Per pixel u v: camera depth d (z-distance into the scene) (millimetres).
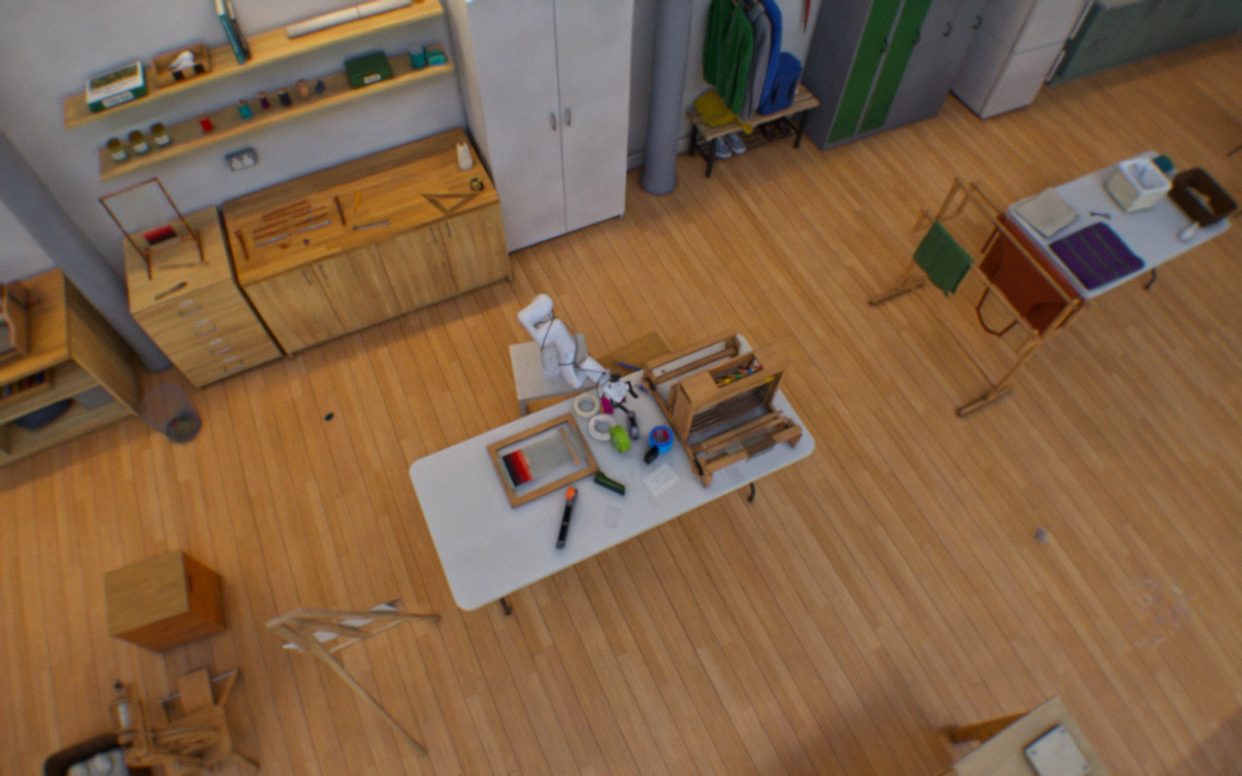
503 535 3199
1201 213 4235
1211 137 5927
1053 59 5537
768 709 3523
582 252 5012
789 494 4116
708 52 4696
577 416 3514
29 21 2842
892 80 5237
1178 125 5982
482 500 3282
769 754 3415
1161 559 3931
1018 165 5591
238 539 3904
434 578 3827
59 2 2851
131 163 3431
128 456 4139
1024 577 3880
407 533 3951
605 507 3277
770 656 3656
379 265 4176
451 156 4315
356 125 4116
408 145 4360
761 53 4330
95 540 3865
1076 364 4619
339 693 3512
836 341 4669
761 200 5304
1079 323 4794
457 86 4213
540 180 4499
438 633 3681
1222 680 3564
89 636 3590
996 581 3868
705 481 3297
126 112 3408
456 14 3610
